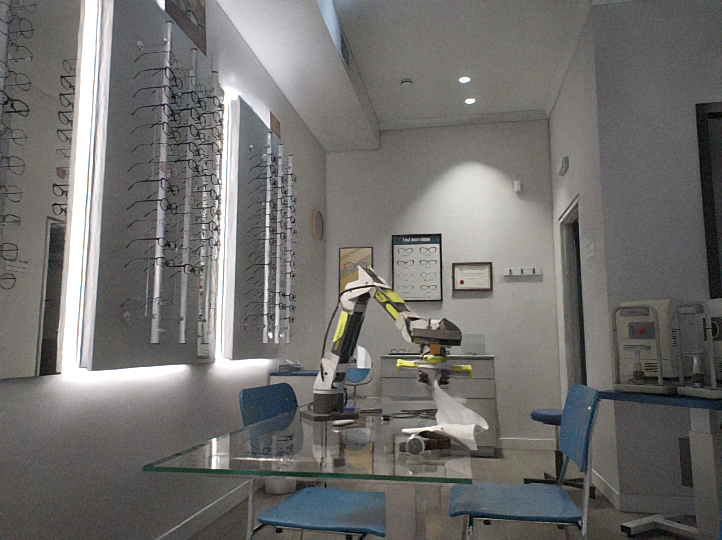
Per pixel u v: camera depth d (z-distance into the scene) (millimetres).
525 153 5570
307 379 3979
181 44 2705
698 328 2757
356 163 5862
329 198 5864
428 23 4050
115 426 2275
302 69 4156
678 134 3529
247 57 3792
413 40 4274
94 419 2149
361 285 1644
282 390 2020
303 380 3983
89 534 2112
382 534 1569
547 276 5381
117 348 2149
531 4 3832
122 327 2183
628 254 3488
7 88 1663
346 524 1607
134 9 2322
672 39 3611
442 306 5516
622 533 2919
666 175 3509
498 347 5375
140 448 2446
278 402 1972
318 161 5627
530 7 3866
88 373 2120
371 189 5797
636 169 3545
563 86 4774
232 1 3342
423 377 1391
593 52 3709
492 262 5488
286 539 2811
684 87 3560
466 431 1191
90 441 2124
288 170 3947
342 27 4090
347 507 1811
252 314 3525
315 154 5516
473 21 4027
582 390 1952
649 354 2871
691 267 3416
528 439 5208
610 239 3517
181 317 2382
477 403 4900
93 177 2120
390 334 5569
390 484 1123
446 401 1321
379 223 5736
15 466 1775
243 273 3395
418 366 1410
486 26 4091
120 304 2173
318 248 5547
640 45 3641
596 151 3672
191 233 2400
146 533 2481
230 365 3397
